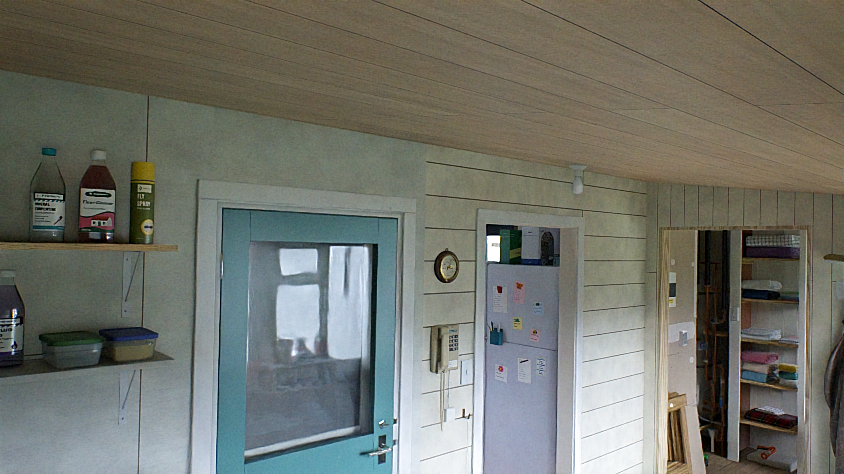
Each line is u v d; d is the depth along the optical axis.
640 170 2.873
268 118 2.132
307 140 2.237
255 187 2.082
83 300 1.744
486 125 1.693
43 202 1.550
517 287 3.766
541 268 3.633
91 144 1.757
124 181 1.817
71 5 0.811
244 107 1.913
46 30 1.002
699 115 1.149
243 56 1.046
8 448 1.625
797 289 5.313
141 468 1.852
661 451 3.839
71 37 1.041
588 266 3.476
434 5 0.639
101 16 0.857
